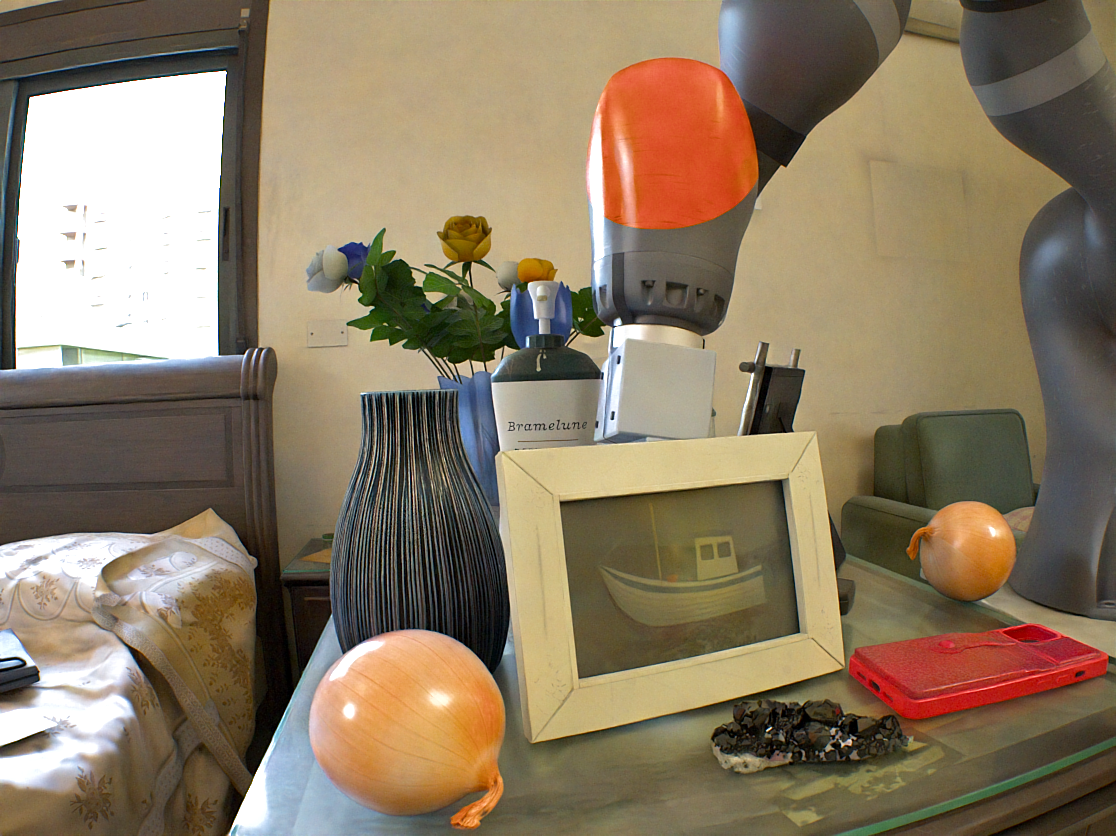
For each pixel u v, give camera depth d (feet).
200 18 5.770
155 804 2.896
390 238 6.201
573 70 6.375
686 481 1.220
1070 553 1.860
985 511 1.525
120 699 2.953
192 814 3.368
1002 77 1.648
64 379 5.332
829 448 6.962
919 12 6.474
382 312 3.478
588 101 6.412
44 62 5.530
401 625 1.206
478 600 1.259
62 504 5.273
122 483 5.376
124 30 5.648
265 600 5.491
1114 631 1.615
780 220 6.766
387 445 1.272
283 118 5.983
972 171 7.130
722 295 1.519
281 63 5.944
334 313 6.158
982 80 1.725
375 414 1.282
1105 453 1.796
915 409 7.112
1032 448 7.425
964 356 7.194
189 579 4.116
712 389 1.449
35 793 2.080
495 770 0.808
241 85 5.828
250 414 5.535
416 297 3.486
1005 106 1.713
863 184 6.901
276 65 5.938
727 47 1.650
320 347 6.154
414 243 6.236
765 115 1.699
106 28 5.613
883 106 6.910
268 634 5.503
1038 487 6.473
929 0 6.330
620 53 6.436
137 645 3.406
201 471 5.486
